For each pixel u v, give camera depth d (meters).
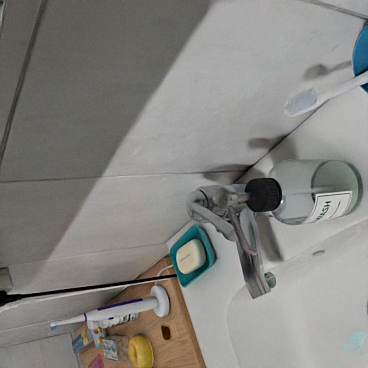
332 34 0.413
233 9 0.342
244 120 0.521
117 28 0.323
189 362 0.943
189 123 0.487
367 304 0.661
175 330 0.980
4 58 0.313
